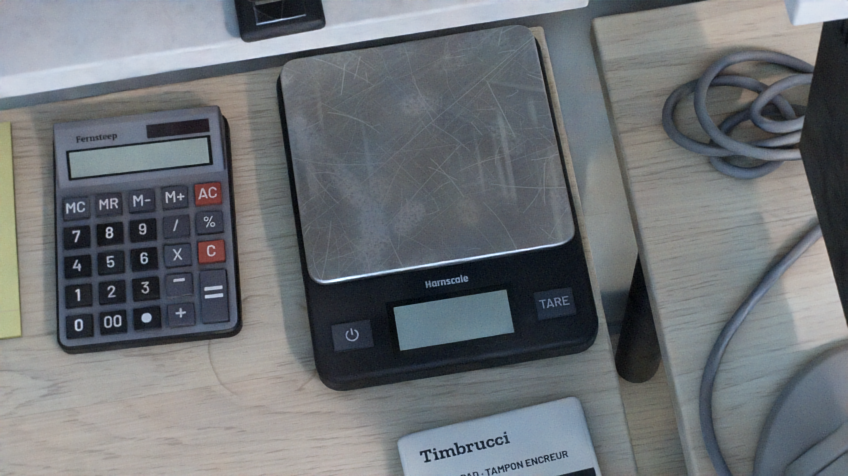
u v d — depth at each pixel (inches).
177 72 41.80
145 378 37.70
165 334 37.59
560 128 39.77
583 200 53.45
